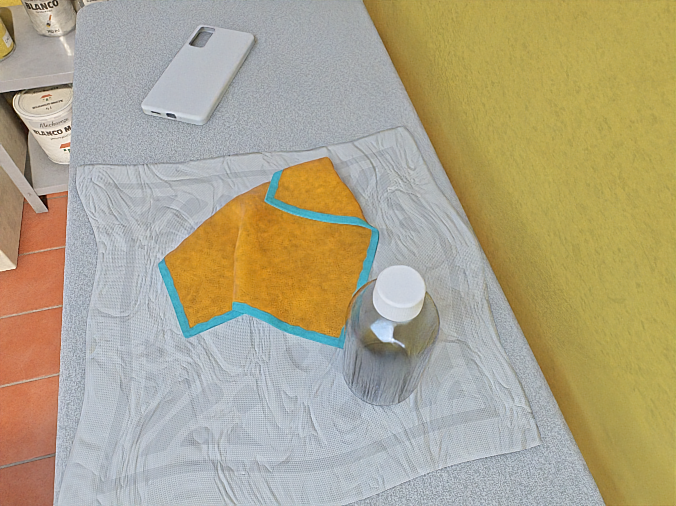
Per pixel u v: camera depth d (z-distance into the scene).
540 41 0.411
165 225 0.493
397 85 0.612
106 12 0.684
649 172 0.327
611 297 0.387
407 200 0.515
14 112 1.688
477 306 0.450
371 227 0.482
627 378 0.387
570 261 0.429
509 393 0.407
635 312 0.364
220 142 0.556
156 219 0.497
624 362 0.387
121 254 0.473
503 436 0.389
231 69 0.608
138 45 0.646
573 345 0.449
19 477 1.186
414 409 0.400
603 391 0.419
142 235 0.486
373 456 0.381
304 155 0.546
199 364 0.416
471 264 0.474
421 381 0.413
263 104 0.590
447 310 0.447
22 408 1.272
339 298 0.449
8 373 1.320
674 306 0.328
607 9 0.335
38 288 1.457
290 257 0.467
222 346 0.426
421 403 0.403
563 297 0.449
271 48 0.647
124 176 0.526
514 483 0.373
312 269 0.463
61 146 1.519
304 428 0.391
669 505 0.369
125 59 0.631
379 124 0.575
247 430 0.390
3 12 1.392
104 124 0.568
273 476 0.372
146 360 0.419
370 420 0.395
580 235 0.409
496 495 0.368
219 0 0.704
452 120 0.605
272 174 0.531
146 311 0.443
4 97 1.638
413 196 0.518
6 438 1.232
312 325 0.435
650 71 0.311
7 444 1.225
